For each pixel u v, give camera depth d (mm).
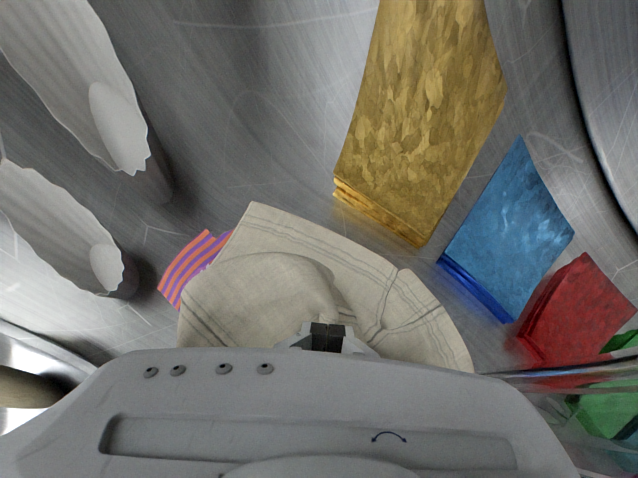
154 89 99
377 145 95
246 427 56
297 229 116
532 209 108
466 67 93
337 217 117
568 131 114
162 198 105
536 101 109
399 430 63
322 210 115
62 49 95
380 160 97
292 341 92
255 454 52
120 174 95
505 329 144
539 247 114
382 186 101
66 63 96
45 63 94
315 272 95
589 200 123
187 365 63
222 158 104
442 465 58
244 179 107
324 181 110
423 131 96
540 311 130
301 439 56
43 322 121
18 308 119
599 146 115
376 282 129
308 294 99
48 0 92
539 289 136
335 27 98
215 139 102
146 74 98
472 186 115
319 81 100
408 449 60
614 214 126
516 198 106
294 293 99
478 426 67
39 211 101
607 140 113
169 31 96
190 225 111
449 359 145
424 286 131
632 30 102
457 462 59
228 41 97
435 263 129
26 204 99
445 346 143
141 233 110
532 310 138
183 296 92
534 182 105
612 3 101
